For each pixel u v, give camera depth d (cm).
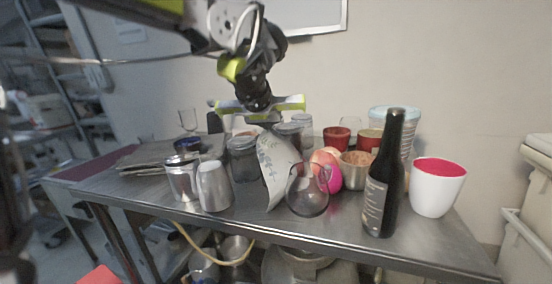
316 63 85.9
